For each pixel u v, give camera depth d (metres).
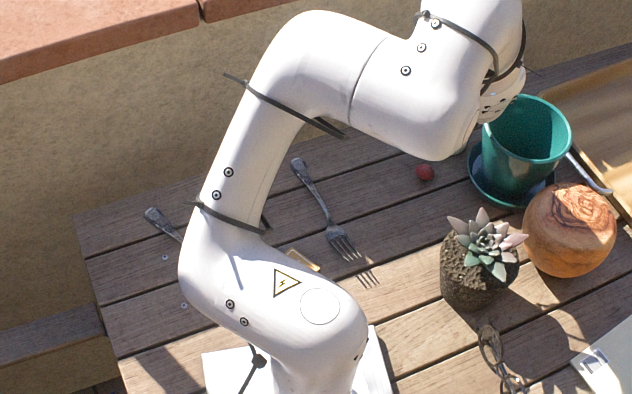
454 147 0.564
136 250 0.949
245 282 0.594
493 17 0.541
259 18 0.969
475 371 0.873
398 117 0.551
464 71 0.541
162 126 1.050
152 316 0.895
